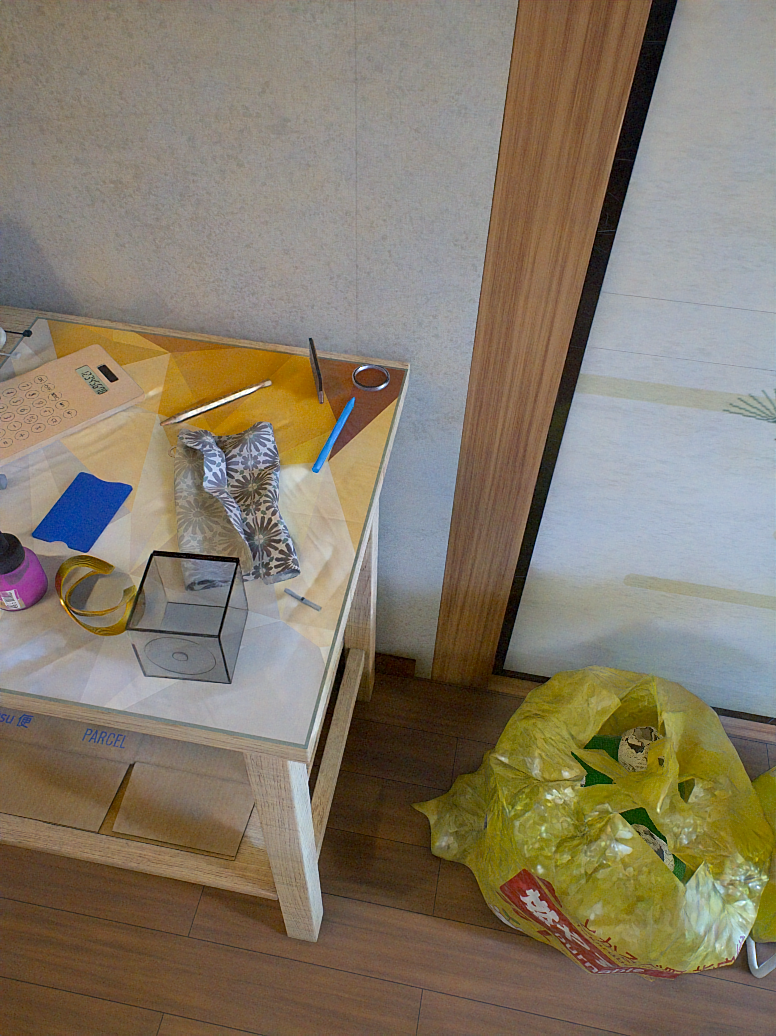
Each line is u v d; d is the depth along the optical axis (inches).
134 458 34.90
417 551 50.87
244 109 32.21
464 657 59.00
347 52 29.94
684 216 33.56
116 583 30.78
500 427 41.97
